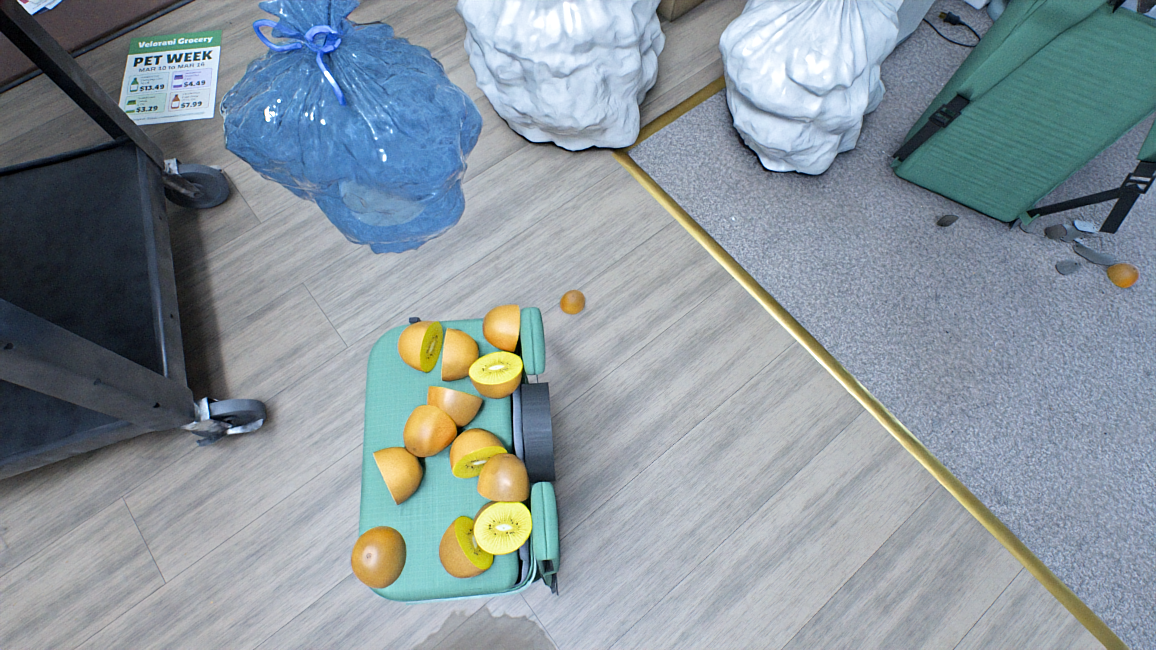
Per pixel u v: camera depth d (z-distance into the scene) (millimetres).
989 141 1145
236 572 987
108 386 761
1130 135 1396
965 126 1144
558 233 1255
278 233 1240
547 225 1262
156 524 1013
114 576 980
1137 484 1078
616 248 1244
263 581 983
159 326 938
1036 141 1099
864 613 985
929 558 1021
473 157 1327
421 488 564
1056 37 946
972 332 1188
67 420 885
